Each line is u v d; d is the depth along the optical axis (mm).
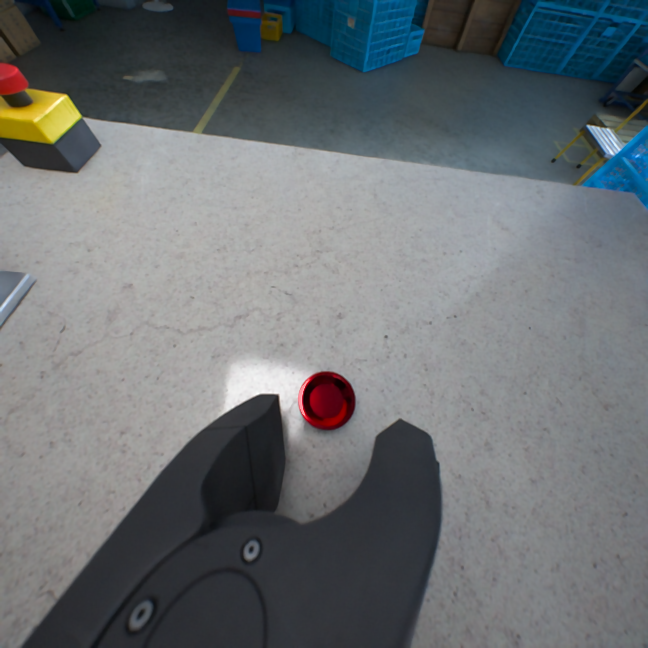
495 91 2437
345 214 306
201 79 1981
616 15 2433
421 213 321
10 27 1807
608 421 214
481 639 145
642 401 226
